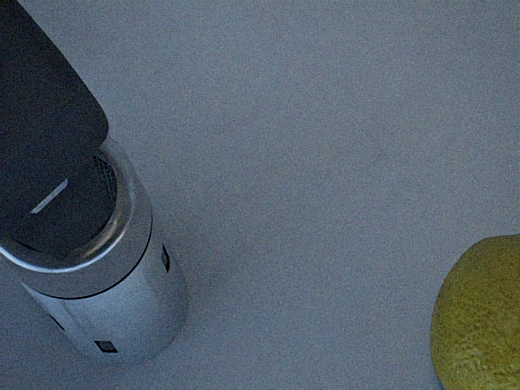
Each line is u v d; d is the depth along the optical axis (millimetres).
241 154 581
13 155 275
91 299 468
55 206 353
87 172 351
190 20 602
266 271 564
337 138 580
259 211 572
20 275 455
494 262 504
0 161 274
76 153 289
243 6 602
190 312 561
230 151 581
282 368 551
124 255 452
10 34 269
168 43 599
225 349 555
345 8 598
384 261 562
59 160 287
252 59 594
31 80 273
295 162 578
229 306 561
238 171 578
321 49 593
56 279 445
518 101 579
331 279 561
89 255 439
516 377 496
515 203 565
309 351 553
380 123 580
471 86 583
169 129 586
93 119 287
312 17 598
